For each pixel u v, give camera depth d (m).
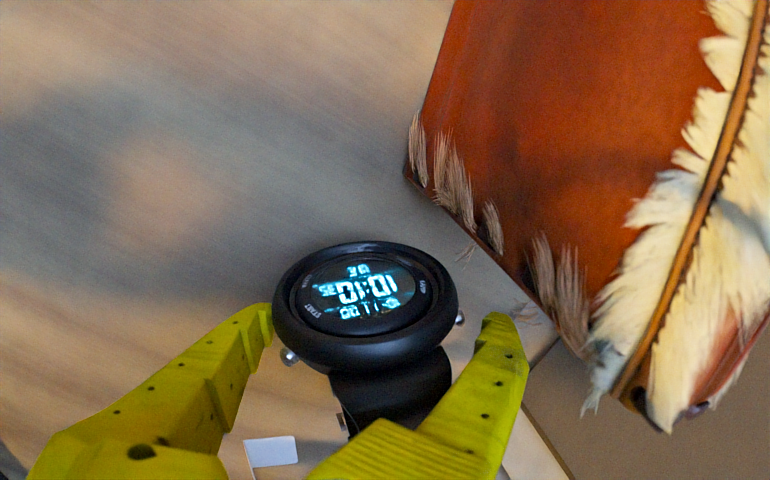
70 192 0.112
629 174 0.058
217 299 0.147
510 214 0.090
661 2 0.050
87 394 0.147
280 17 0.112
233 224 0.136
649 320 0.054
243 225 0.138
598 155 0.063
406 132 0.140
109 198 0.118
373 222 0.152
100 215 0.119
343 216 0.147
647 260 0.055
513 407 0.075
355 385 0.093
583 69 0.067
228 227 0.136
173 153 0.120
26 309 0.122
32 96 0.094
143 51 0.103
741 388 0.094
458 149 0.114
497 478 0.168
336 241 0.151
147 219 0.126
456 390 0.078
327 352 0.094
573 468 0.130
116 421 0.062
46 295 0.123
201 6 0.103
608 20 0.061
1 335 0.122
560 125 0.072
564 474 0.140
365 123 0.135
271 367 0.168
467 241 0.168
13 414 0.138
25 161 0.102
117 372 0.147
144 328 0.143
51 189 0.109
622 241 0.059
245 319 0.102
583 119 0.067
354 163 0.140
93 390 0.147
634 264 0.054
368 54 0.125
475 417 0.071
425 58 0.130
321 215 0.145
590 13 0.065
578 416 0.139
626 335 0.056
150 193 0.123
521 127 0.083
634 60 0.056
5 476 0.151
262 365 0.166
